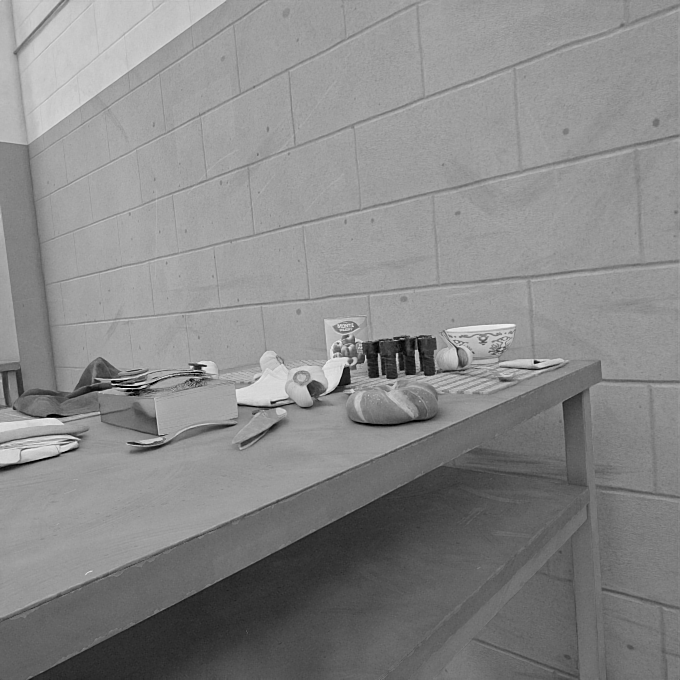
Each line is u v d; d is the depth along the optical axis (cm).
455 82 113.0
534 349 108.0
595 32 94.6
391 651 52.0
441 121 116.1
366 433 54.9
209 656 53.8
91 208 225.9
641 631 100.2
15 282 258.0
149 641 57.2
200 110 170.5
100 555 31.5
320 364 119.3
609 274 97.4
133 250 206.8
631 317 95.8
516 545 71.2
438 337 122.3
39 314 265.5
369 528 80.8
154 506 39.0
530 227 105.9
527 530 75.2
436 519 81.8
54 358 268.8
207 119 168.7
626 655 102.4
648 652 99.7
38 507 41.1
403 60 120.6
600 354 99.9
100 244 224.0
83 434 67.5
